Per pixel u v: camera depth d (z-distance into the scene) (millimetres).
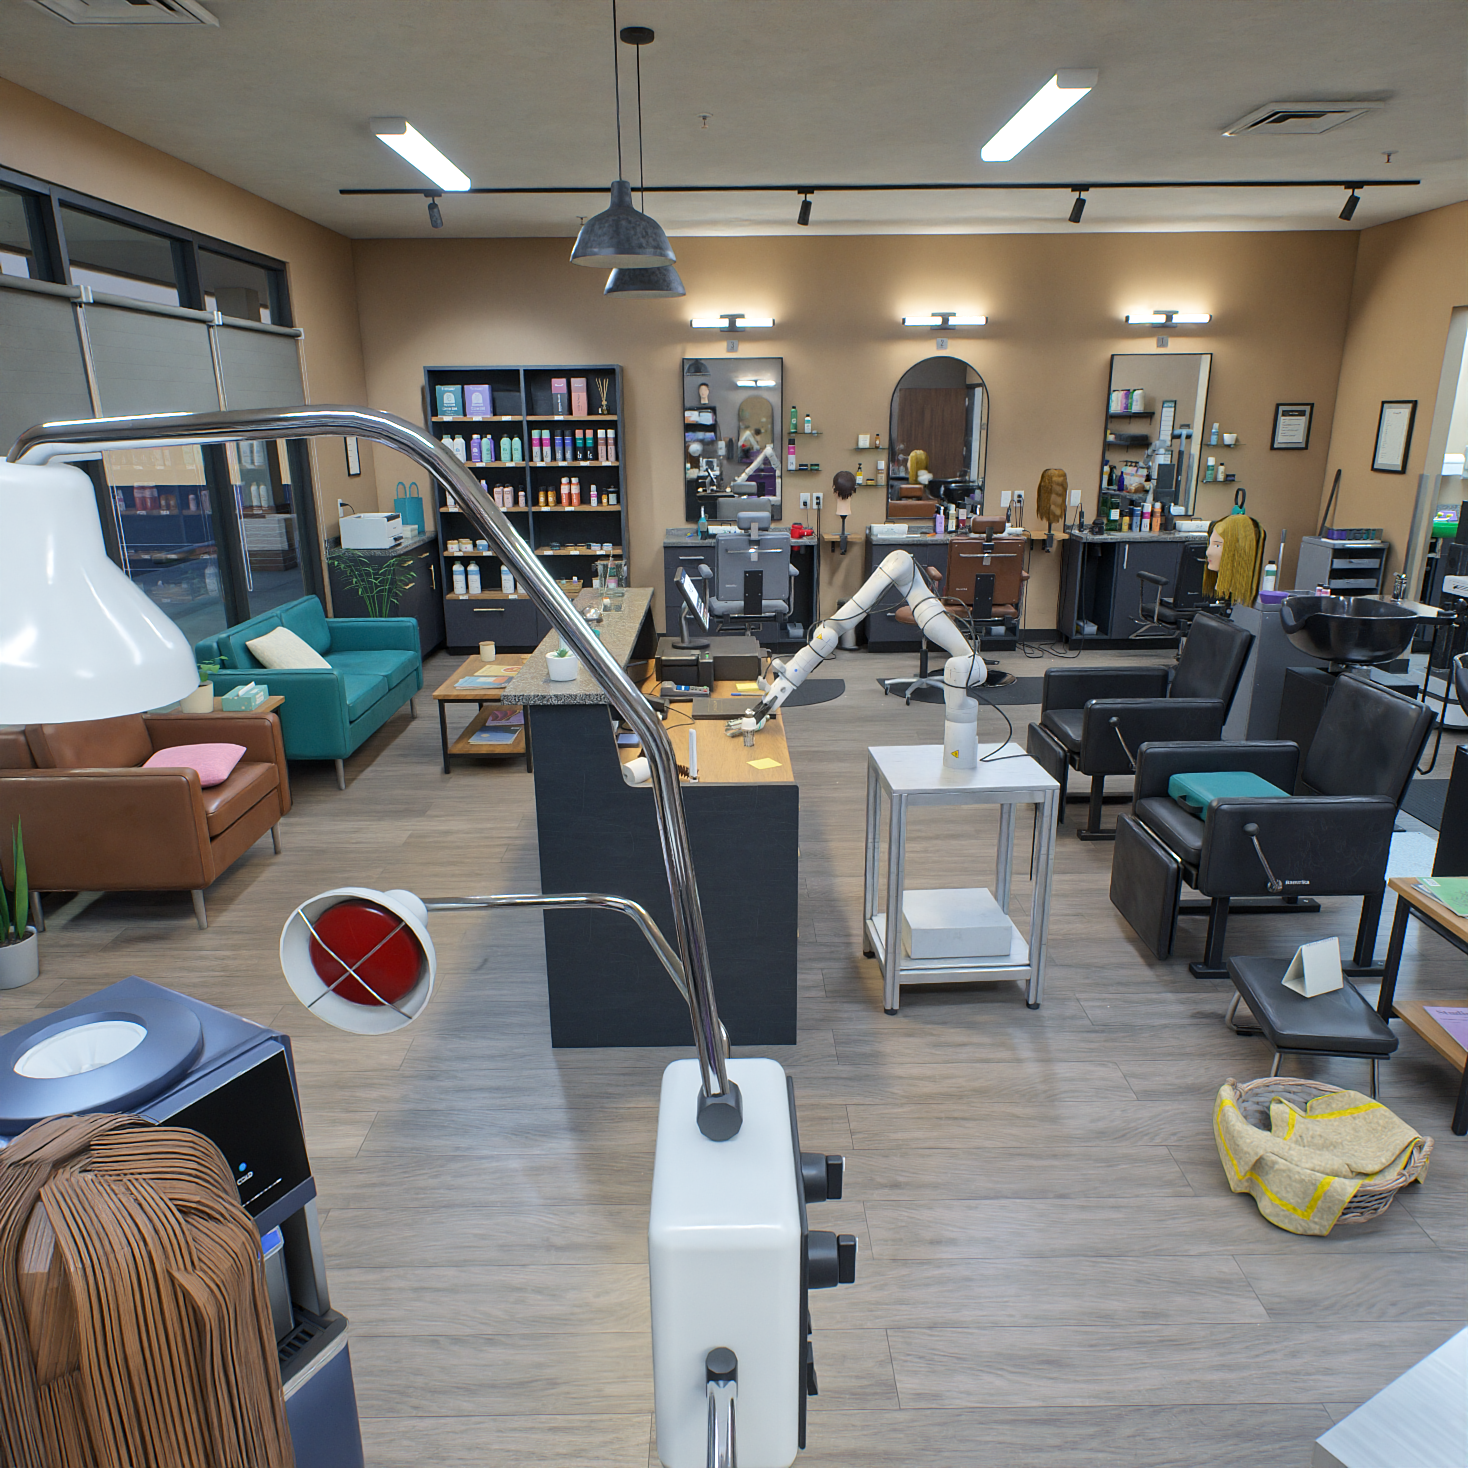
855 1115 2784
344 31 3434
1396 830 4583
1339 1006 2802
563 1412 1967
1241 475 8026
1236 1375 2029
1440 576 7668
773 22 3389
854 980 3441
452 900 1178
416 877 4236
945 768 3197
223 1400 673
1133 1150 2644
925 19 3376
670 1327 599
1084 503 8074
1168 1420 1941
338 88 4035
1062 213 6784
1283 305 7684
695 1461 627
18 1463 614
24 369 3980
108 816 3650
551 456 7925
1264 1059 3007
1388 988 2964
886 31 3480
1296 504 8092
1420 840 4494
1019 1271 2277
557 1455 1886
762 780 2990
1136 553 7787
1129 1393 1994
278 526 12379
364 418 531
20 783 3616
